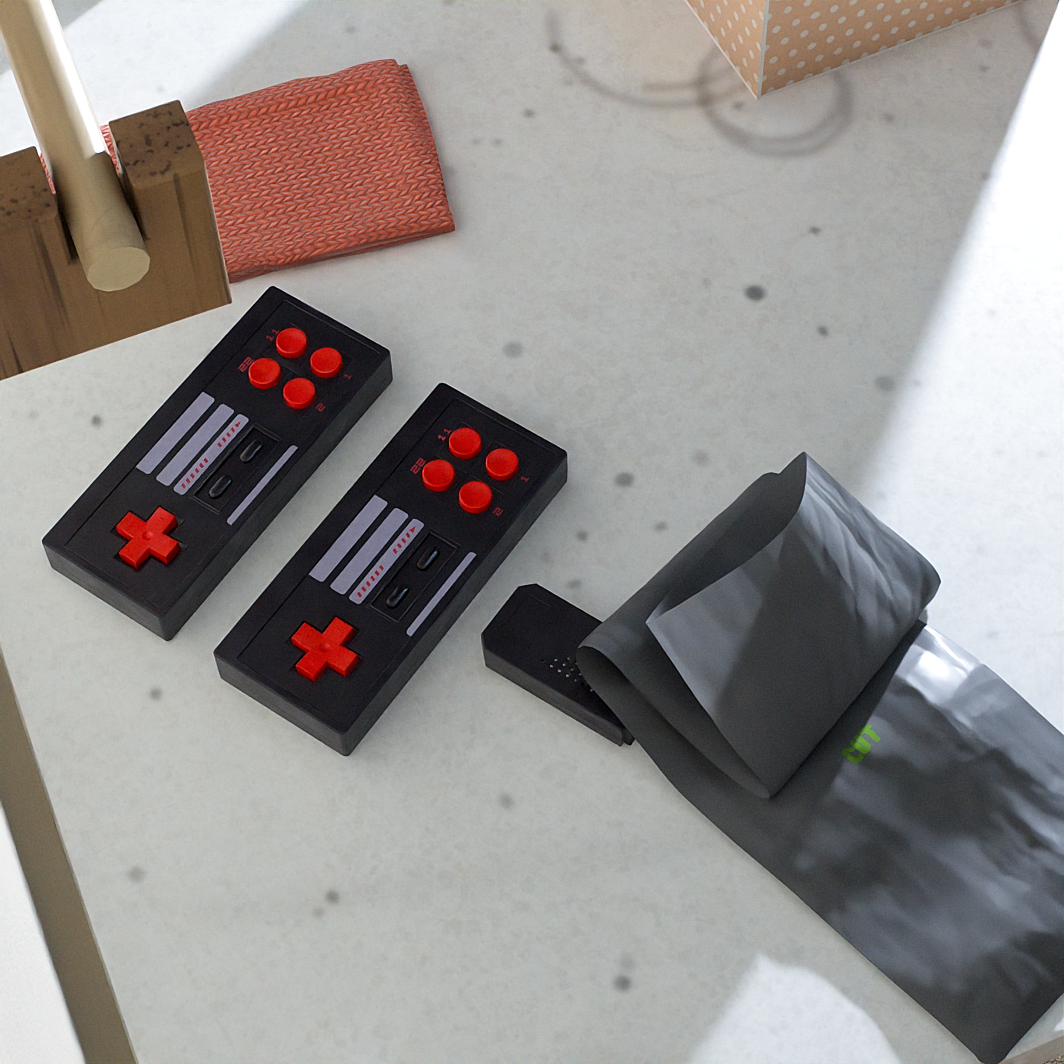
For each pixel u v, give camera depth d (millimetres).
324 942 734
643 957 731
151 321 458
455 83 916
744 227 877
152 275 447
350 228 868
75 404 840
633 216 880
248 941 735
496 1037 718
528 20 932
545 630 776
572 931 735
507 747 769
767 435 830
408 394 840
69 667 785
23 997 586
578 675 768
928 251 871
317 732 764
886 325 854
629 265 869
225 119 898
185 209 435
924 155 895
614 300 860
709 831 752
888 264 868
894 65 919
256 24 934
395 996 725
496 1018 721
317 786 762
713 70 918
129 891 744
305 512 815
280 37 930
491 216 881
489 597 797
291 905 741
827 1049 714
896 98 910
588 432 831
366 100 902
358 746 769
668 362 846
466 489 797
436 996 725
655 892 742
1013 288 862
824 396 838
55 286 439
